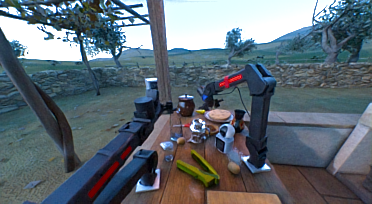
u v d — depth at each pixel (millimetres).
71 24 3497
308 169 1353
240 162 550
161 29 1060
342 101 3426
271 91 424
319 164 1354
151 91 446
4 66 939
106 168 235
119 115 2888
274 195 395
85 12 2678
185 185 455
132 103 3718
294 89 4900
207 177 449
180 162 519
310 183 1205
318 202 1041
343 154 1180
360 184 1112
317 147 1265
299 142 1269
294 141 1272
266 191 428
